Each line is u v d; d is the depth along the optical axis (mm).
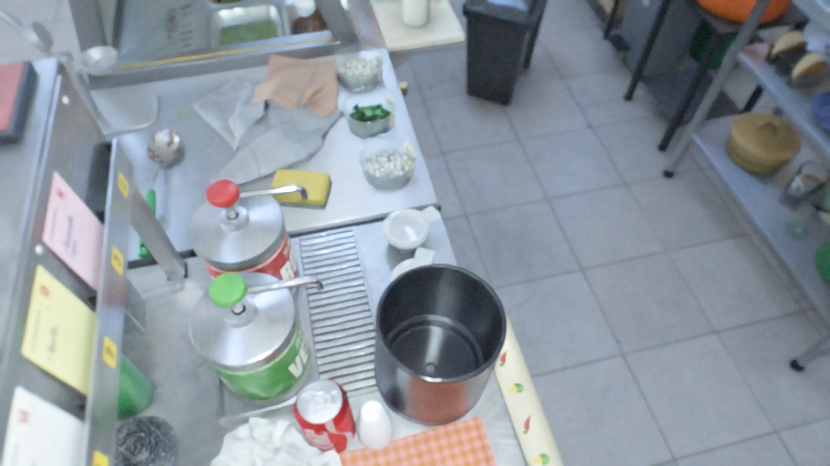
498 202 2123
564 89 2503
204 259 696
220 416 702
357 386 745
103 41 1030
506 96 2385
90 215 535
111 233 549
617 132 2347
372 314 807
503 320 641
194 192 948
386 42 1192
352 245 877
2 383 365
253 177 955
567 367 1745
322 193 909
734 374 1734
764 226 1766
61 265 471
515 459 701
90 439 432
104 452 450
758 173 1896
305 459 673
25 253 423
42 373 412
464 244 2010
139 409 724
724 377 1728
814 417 1659
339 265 856
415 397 641
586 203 2124
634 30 2443
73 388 451
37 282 426
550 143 2307
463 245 2007
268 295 657
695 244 2018
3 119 486
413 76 2547
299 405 620
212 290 586
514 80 2302
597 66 2598
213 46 1179
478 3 2092
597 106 2439
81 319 477
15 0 2866
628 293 1898
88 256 513
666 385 1712
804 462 1585
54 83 535
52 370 420
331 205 934
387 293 652
